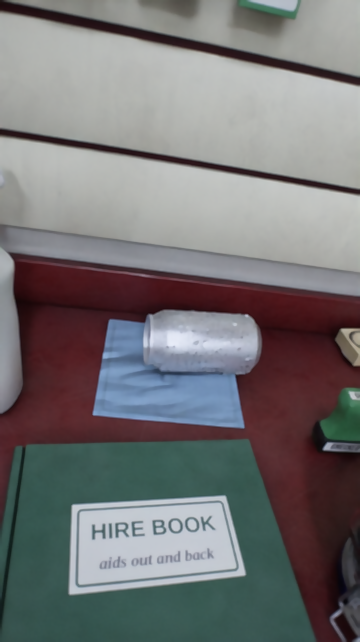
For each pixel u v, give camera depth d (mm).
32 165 411
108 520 304
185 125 397
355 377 519
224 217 458
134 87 375
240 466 362
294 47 363
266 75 375
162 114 390
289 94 386
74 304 524
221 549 302
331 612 301
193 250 506
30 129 391
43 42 349
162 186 433
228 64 368
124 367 459
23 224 449
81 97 377
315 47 364
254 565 298
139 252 503
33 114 383
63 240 487
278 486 377
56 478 323
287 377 496
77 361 454
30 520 294
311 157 423
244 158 420
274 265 526
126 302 527
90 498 315
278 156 421
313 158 424
